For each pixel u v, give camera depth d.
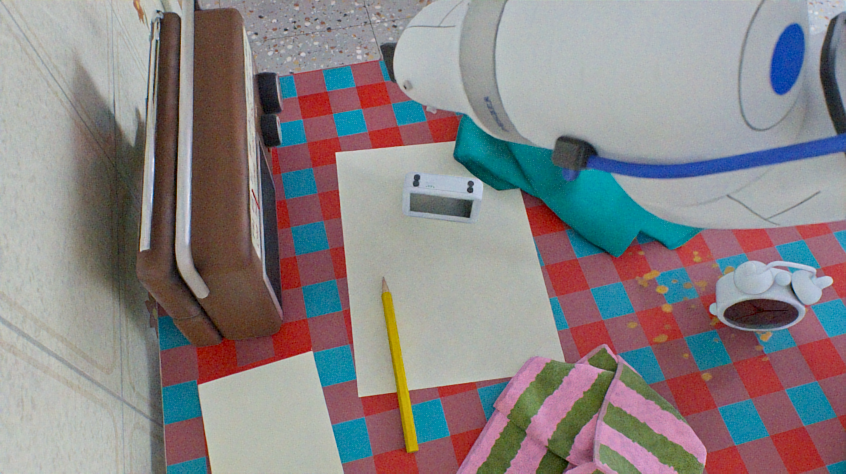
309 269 0.538
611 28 0.187
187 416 0.475
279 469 0.452
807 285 0.463
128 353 0.462
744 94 0.181
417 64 0.272
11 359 0.302
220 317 0.452
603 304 0.531
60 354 0.354
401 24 1.746
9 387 0.295
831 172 0.211
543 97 0.216
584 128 0.212
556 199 0.550
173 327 0.509
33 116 0.384
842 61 0.224
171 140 0.435
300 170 0.588
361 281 0.534
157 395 0.508
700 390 0.497
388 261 0.544
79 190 0.433
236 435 0.463
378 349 0.505
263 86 0.540
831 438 0.482
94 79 0.517
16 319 0.314
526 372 0.484
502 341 0.512
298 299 0.524
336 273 0.537
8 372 0.297
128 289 0.492
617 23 0.186
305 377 0.485
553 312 0.526
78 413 0.361
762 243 0.565
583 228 0.550
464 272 0.541
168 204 0.410
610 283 0.541
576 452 0.461
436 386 0.492
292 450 0.459
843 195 0.210
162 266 0.388
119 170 0.532
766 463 0.471
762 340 0.519
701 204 0.230
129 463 0.421
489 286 0.535
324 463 0.455
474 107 0.253
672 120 0.185
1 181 0.328
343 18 1.750
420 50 0.270
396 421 0.478
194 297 0.432
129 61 0.641
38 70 0.406
